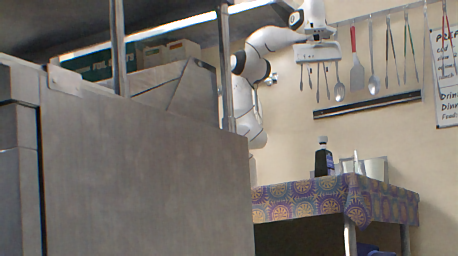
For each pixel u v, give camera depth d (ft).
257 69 10.256
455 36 9.915
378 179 9.050
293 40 9.922
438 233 10.007
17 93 3.767
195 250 5.130
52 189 3.934
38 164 3.905
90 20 6.328
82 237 4.112
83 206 4.141
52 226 3.911
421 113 10.149
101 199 4.283
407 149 10.235
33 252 3.791
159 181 4.814
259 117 11.333
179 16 6.203
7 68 3.745
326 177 7.960
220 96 11.711
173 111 5.277
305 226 10.963
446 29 9.975
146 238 4.638
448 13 9.994
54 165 3.962
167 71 5.277
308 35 9.153
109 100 4.424
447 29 9.969
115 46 4.619
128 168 4.533
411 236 10.186
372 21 10.515
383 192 8.625
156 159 4.804
